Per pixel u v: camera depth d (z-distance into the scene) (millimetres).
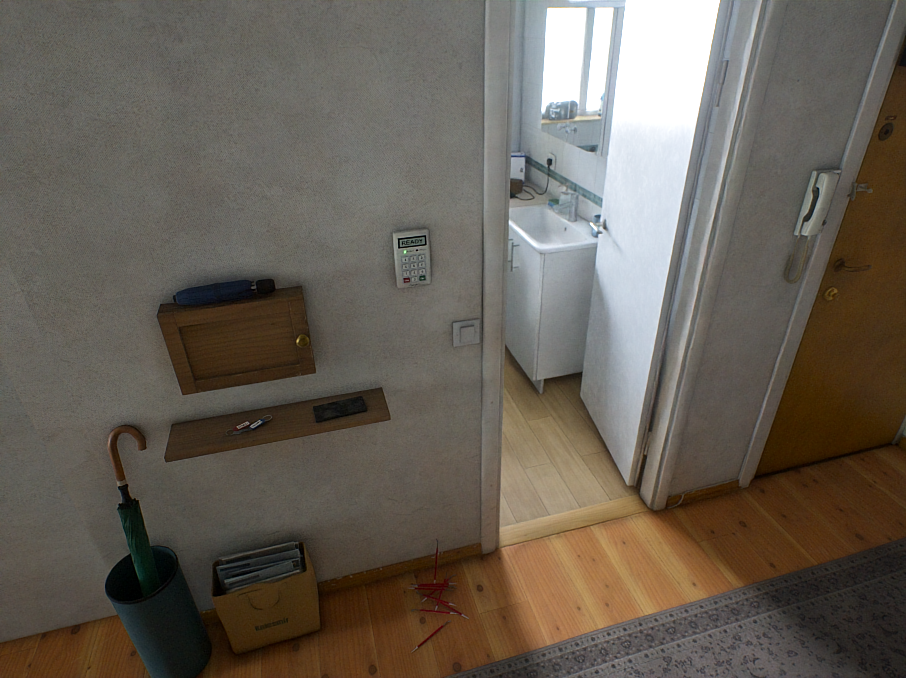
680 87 1837
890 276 2199
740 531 2368
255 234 1442
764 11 1517
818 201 1825
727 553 2275
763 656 1912
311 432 1607
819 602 2078
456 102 1417
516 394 3234
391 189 1480
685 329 2032
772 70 1608
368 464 1918
